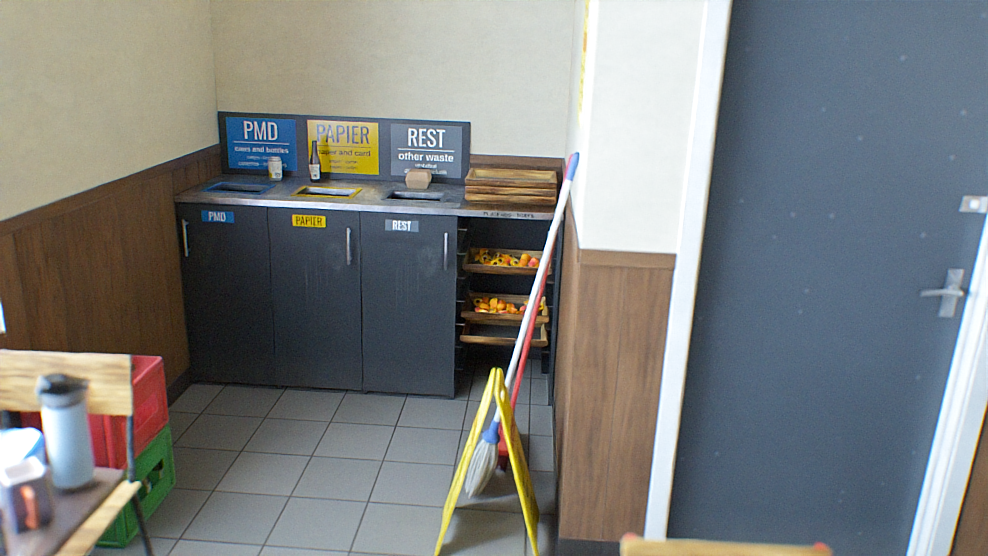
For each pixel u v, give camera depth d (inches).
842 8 85.26
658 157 88.52
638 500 102.18
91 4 112.56
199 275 145.79
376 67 153.86
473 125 155.96
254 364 150.62
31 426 100.39
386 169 159.29
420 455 130.86
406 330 146.19
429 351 147.17
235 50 154.80
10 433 67.35
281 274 144.56
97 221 117.12
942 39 85.49
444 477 124.74
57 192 106.90
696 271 92.25
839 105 88.35
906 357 96.84
